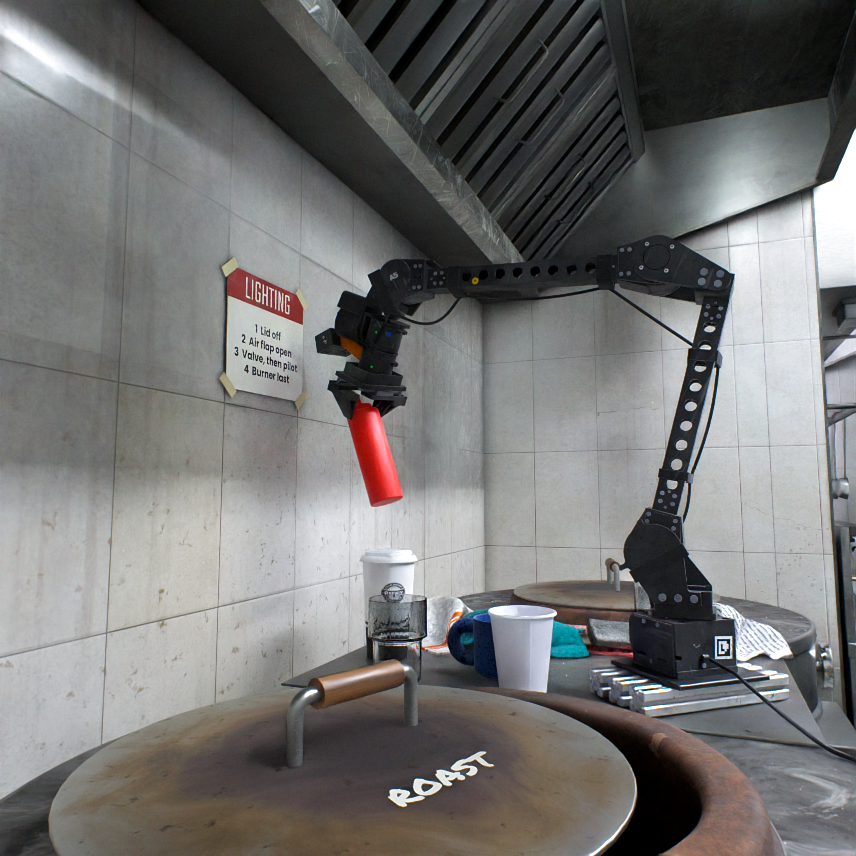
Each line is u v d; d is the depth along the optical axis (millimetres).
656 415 2055
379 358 1094
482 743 588
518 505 2183
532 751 575
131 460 848
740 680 801
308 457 1233
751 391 1966
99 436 804
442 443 1884
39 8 751
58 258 761
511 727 633
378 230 1550
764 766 667
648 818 674
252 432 1081
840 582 1912
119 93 853
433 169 1336
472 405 2151
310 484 1236
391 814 458
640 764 669
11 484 698
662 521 890
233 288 1042
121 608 824
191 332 958
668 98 1954
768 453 1934
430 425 1805
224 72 1030
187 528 935
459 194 1470
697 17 1623
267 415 1120
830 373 3594
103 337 815
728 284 877
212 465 989
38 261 738
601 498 2090
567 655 1092
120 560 825
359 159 1297
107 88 836
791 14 1614
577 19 1418
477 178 1559
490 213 1705
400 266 1066
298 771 526
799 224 1963
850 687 1859
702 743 633
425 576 1730
